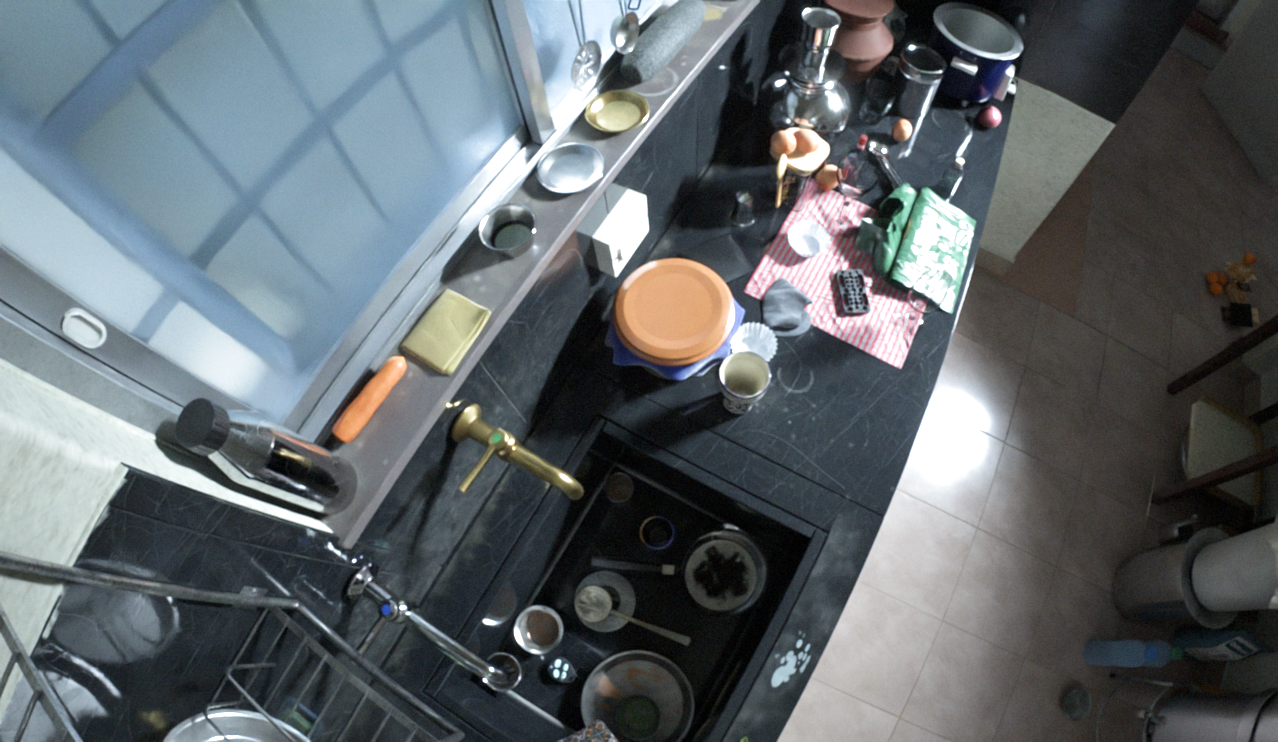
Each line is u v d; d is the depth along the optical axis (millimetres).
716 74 1016
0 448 227
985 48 1262
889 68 1338
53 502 270
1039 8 1133
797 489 926
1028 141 1466
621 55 881
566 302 895
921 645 1467
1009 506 1613
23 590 256
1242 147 2241
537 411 984
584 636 1051
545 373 944
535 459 723
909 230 1092
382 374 657
